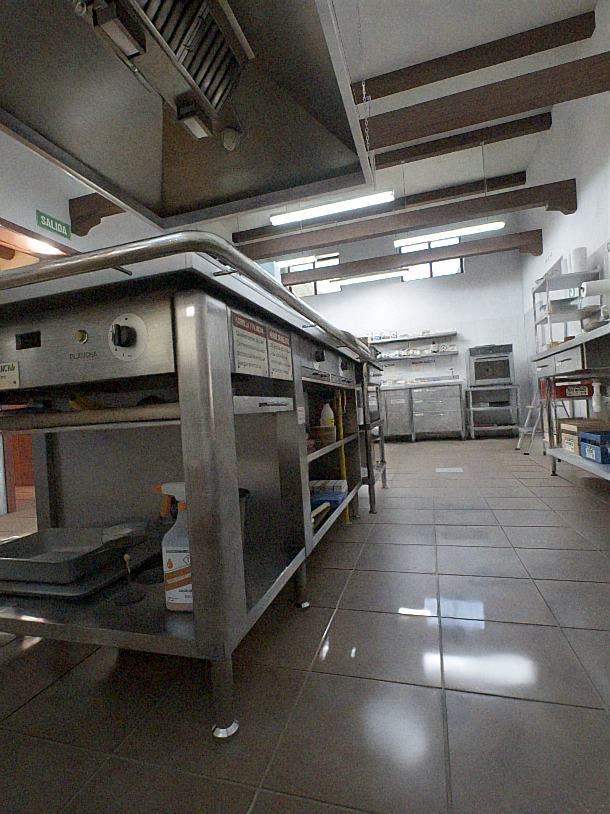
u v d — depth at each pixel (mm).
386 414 6379
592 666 905
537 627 1070
